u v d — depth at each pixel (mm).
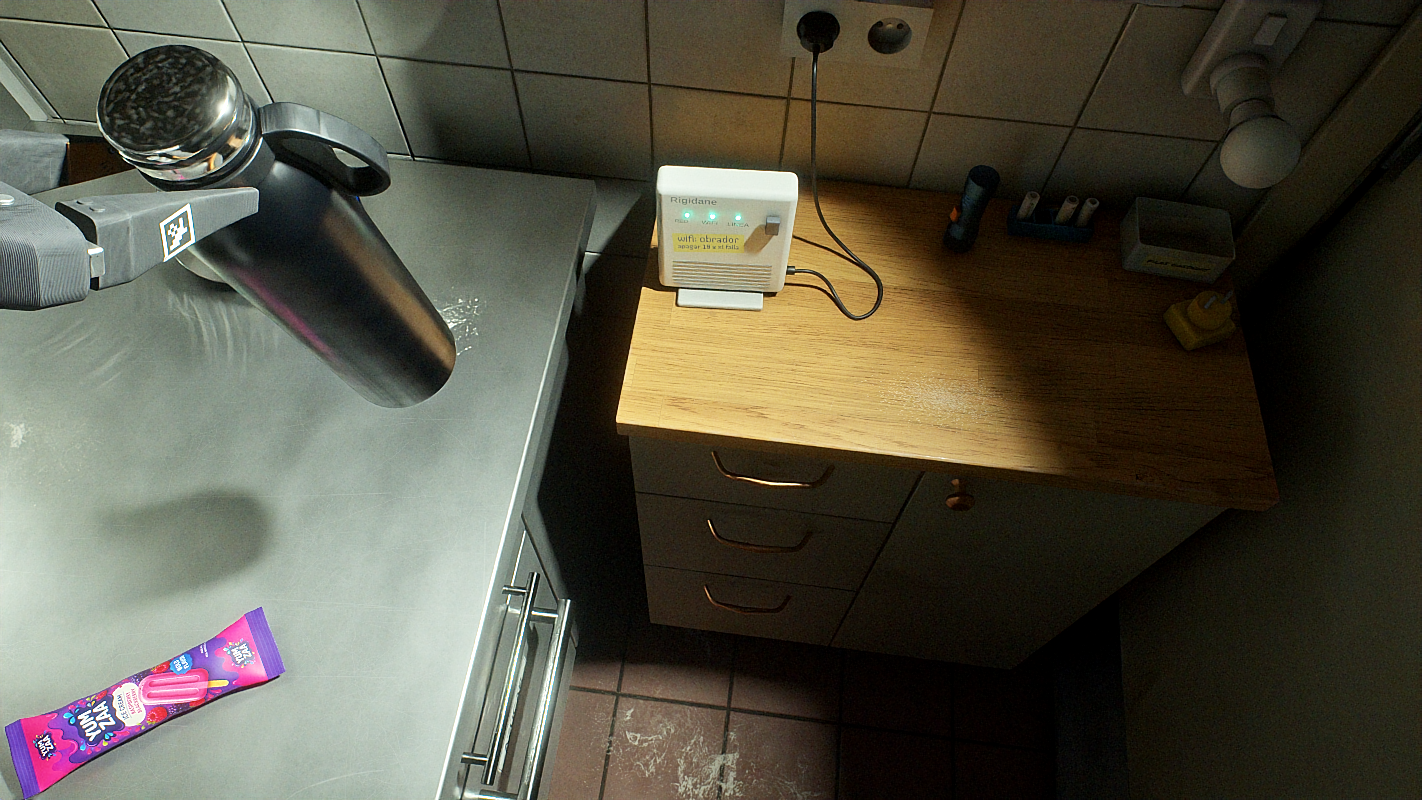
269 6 933
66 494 825
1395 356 869
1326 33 812
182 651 755
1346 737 851
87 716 696
